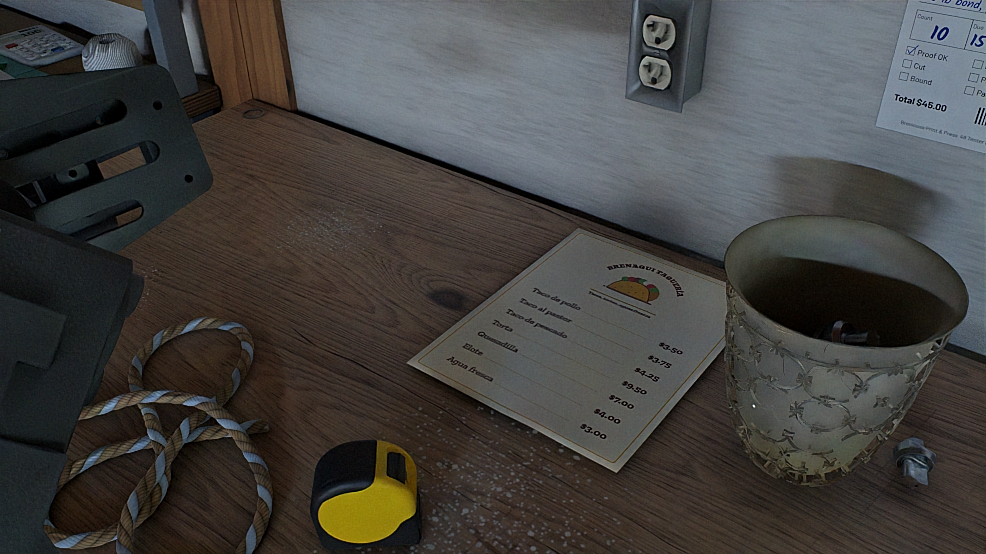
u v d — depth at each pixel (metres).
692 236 0.915
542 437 0.697
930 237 0.756
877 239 0.611
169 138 0.272
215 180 1.060
